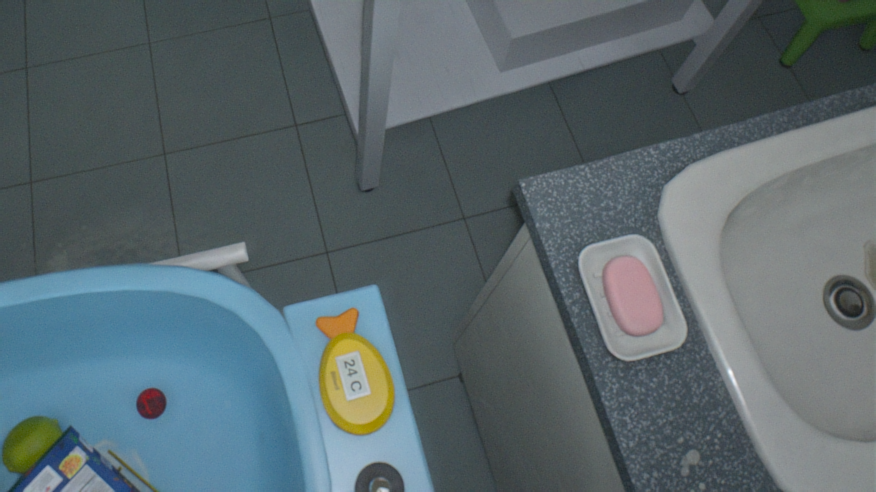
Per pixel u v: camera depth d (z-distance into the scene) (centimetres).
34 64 188.0
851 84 182.4
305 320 79.0
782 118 87.0
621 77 184.6
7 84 184.9
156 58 188.8
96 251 162.2
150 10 196.7
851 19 171.4
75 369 93.1
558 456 90.0
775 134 85.9
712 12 194.8
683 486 66.3
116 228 165.0
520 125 177.9
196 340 91.3
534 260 85.7
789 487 64.9
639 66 186.2
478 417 131.7
